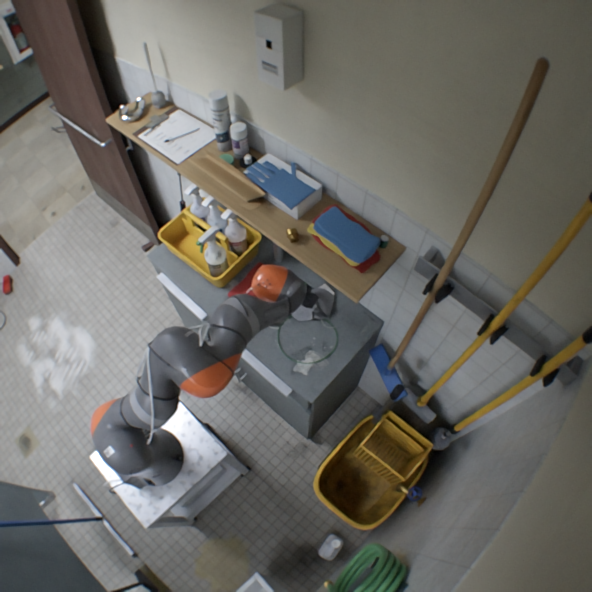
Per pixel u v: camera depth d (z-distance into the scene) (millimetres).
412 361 1770
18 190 3339
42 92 4003
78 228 3080
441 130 883
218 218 1728
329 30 874
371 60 867
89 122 2092
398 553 1305
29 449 2243
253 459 2282
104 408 1185
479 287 1151
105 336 2636
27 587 1117
